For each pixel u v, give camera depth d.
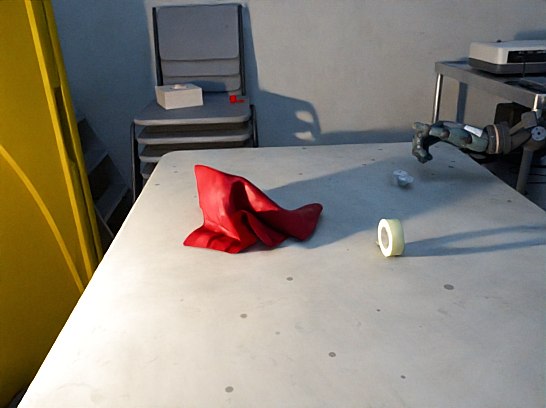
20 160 1.127
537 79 1.380
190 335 0.540
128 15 1.920
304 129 2.144
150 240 0.760
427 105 2.124
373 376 0.474
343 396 0.451
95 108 2.065
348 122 2.140
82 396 0.459
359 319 0.559
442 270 0.654
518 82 1.456
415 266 0.666
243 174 1.039
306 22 1.961
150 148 1.664
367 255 0.698
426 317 0.559
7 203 1.112
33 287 1.218
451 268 0.658
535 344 0.511
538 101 1.212
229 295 0.611
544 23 2.003
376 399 0.447
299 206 0.870
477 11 1.972
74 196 1.344
